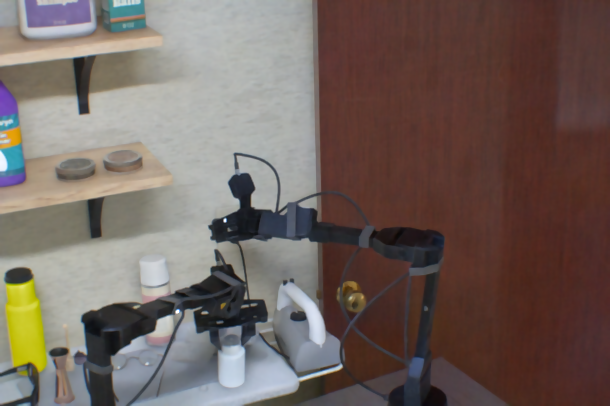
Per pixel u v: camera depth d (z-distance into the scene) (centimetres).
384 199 263.2
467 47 256.4
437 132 261.5
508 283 282.3
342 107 251.9
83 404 236.9
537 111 267.9
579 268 287.6
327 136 253.2
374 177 260.4
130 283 265.3
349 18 245.2
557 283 287.1
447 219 270.4
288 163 271.3
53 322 260.9
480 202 271.7
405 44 251.4
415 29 251.0
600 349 298.8
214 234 243.1
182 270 269.5
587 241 285.5
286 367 249.5
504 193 272.9
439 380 262.2
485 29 256.3
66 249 256.2
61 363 234.3
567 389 300.0
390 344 277.6
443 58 255.5
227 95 259.3
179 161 260.0
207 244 269.9
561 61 265.3
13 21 235.0
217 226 243.4
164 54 250.2
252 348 257.8
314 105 253.3
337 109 251.7
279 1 256.7
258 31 257.1
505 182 271.9
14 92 239.9
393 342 277.7
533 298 286.3
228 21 253.5
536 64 263.5
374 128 256.2
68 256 257.0
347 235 230.0
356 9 245.0
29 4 218.9
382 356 278.1
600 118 274.1
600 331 296.8
